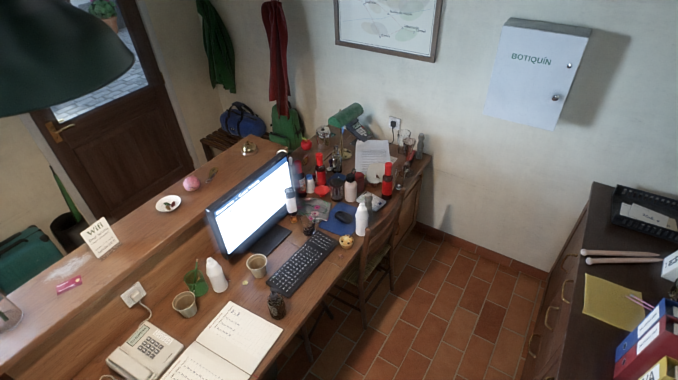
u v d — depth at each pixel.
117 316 1.452
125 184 2.887
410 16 1.997
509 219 2.410
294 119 2.787
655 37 1.489
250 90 3.105
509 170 2.212
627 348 1.159
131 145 2.822
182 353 1.429
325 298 2.484
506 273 2.599
